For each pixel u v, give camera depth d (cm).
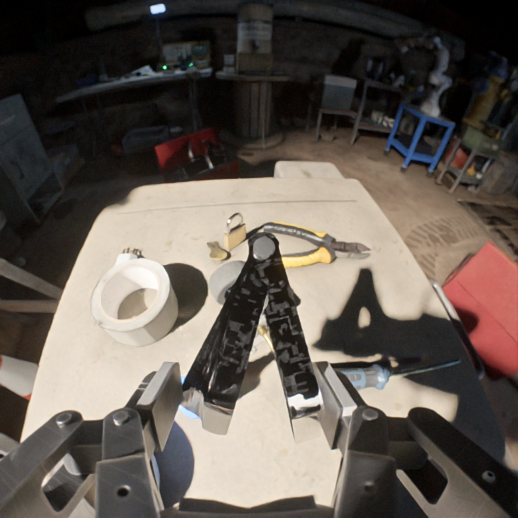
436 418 5.2
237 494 15.9
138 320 22.9
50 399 19.6
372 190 176.6
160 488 15.6
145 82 163.0
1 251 107.9
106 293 25.9
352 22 229.9
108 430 5.1
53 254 120.7
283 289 9.8
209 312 29.4
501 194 204.2
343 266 35.1
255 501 15.4
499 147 148.0
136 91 242.8
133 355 24.8
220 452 18.6
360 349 26.2
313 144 234.1
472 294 76.1
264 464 17.9
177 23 200.2
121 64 220.8
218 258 34.1
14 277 34.8
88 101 237.3
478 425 18.0
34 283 40.7
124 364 24.0
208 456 18.2
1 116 89.1
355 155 222.9
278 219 42.0
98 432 5.4
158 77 161.8
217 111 268.6
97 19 188.4
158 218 41.5
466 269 75.9
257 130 220.3
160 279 26.5
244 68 173.9
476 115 157.5
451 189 185.4
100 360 23.9
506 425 59.7
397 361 24.9
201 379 9.6
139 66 227.1
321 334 27.7
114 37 196.3
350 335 27.5
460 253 131.9
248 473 17.3
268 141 222.7
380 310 29.9
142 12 197.9
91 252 35.5
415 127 297.0
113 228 39.6
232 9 215.0
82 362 23.4
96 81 181.7
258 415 21.3
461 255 130.6
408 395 21.9
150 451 6.1
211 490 16.0
